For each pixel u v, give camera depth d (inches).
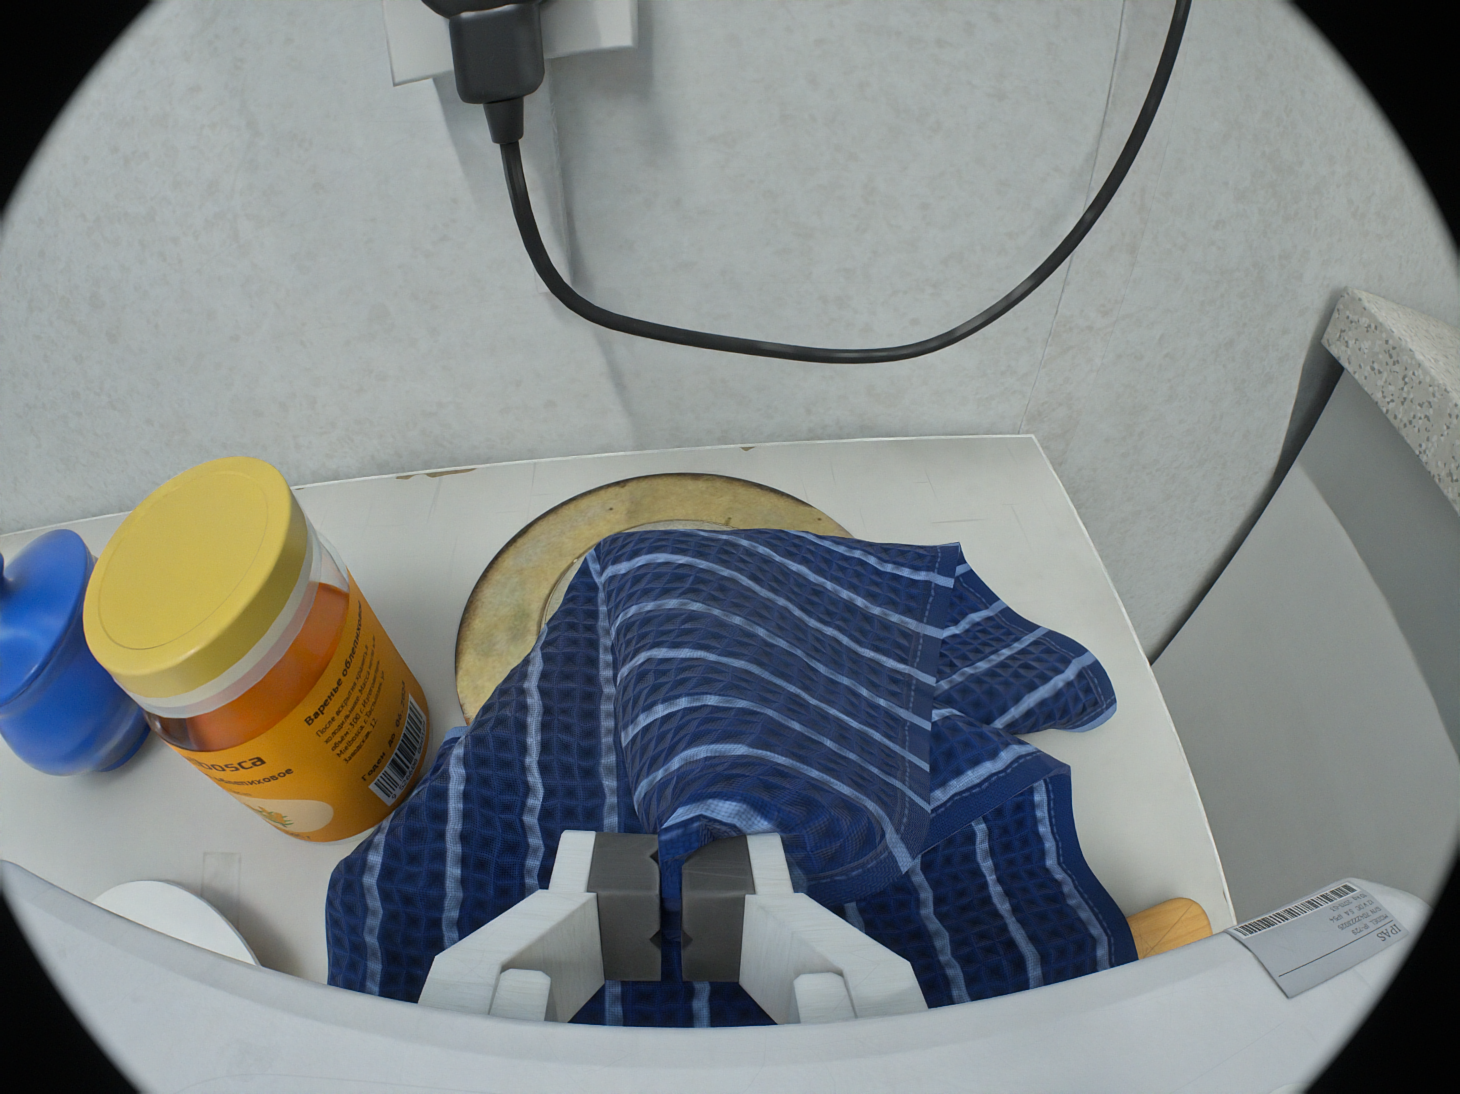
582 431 11.31
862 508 10.63
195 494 5.51
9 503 10.11
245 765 5.27
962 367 10.93
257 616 4.82
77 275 7.07
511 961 2.68
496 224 8.38
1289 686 12.82
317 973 5.98
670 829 3.70
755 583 7.71
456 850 6.20
